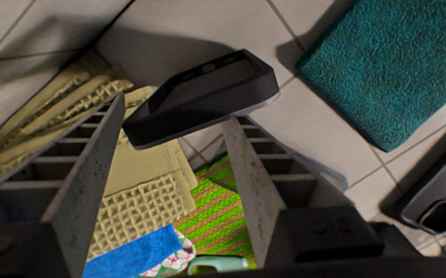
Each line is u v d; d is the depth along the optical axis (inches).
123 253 10.79
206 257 13.74
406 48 10.09
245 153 3.83
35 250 2.04
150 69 10.41
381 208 13.25
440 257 2.01
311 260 2.34
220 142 11.68
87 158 3.21
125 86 10.37
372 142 11.84
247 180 3.73
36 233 2.14
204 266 14.30
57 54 8.49
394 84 10.63
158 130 4.91
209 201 12.68
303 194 3.29
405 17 9.67
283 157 3.60
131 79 10.55
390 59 10.24
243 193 3.95
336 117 11.34
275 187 2.94
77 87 10.13
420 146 11.96
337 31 9.73
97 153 3.62
